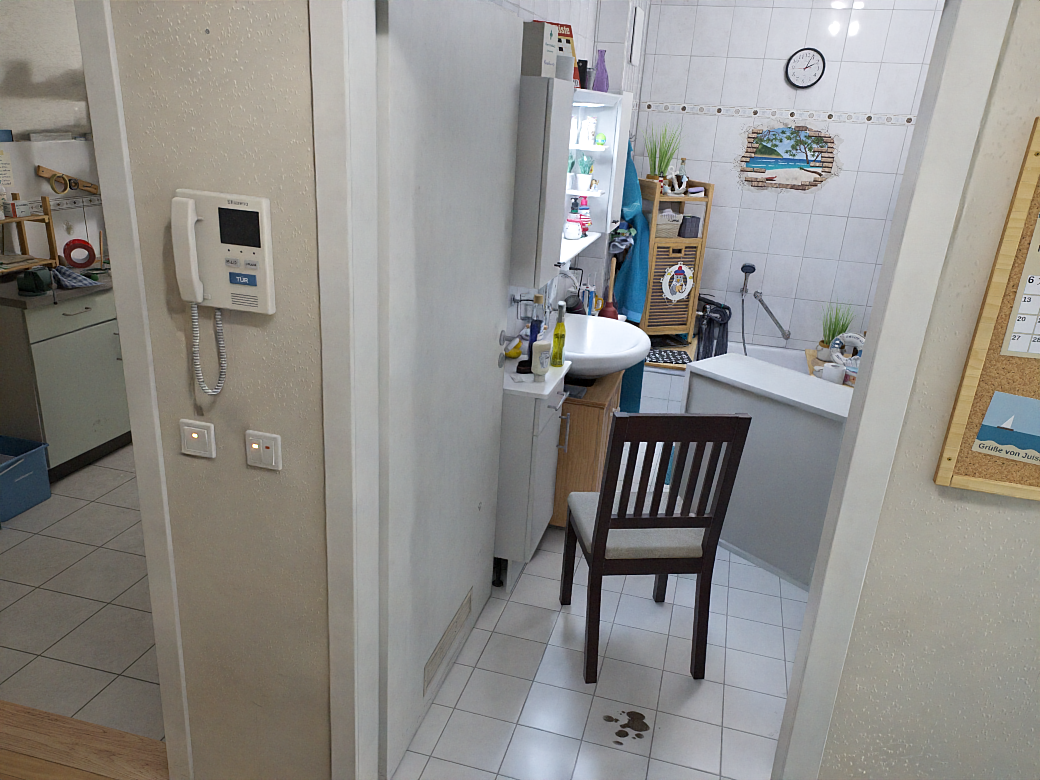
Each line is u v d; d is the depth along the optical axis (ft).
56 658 8.621
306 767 6.596
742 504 11.247
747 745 8.013
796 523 10.645
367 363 5.435
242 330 5.386
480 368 8.099
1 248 12.116
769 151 15.351
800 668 5.211
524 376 9.682
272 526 5.871
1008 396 4.223
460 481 8.008
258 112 4.849
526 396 9.217
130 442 13.720
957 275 4.141
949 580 4.674
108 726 7.770
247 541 5.980
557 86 8.178
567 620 9.731
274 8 4.618
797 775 5.317
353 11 4.574
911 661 4.900
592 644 8.603
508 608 9.885
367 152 4.983
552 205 8.758
